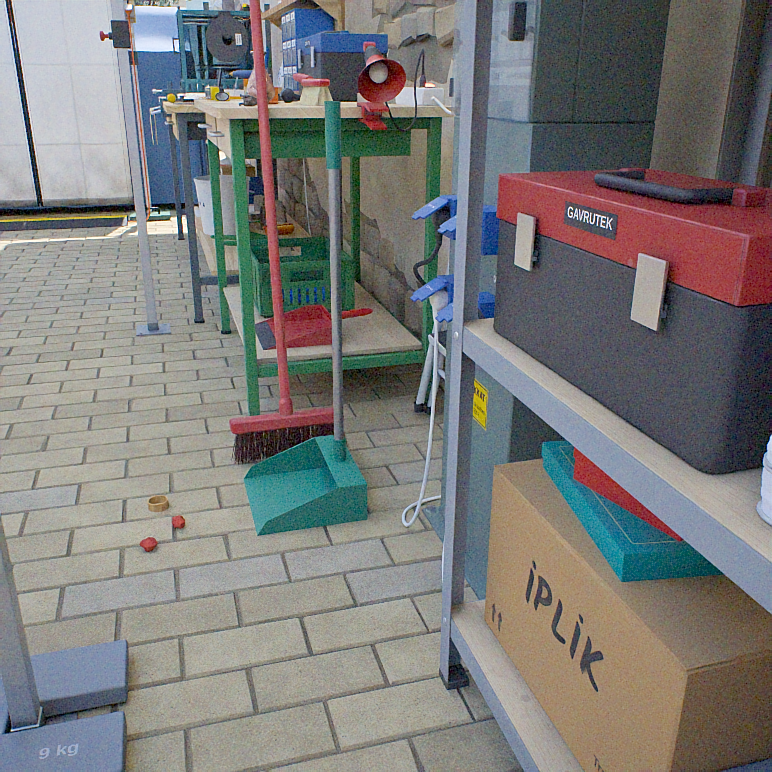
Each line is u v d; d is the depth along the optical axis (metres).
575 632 0.850
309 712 1.119
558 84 1.057
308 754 1.049
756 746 0.736
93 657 1.169
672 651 0.686
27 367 2.469
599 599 0.794
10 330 2.837
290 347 2.112
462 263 0.931
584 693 0.845
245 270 1.905
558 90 1.060
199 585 1.401
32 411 2.139
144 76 5.188
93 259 3.982
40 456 1.881
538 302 0.815
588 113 1.083
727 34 1.134
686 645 0.694
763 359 0.563
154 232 4.708
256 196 4.020
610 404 0.704
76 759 0.992
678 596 0.760
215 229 2.659
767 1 0.946
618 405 0.691
